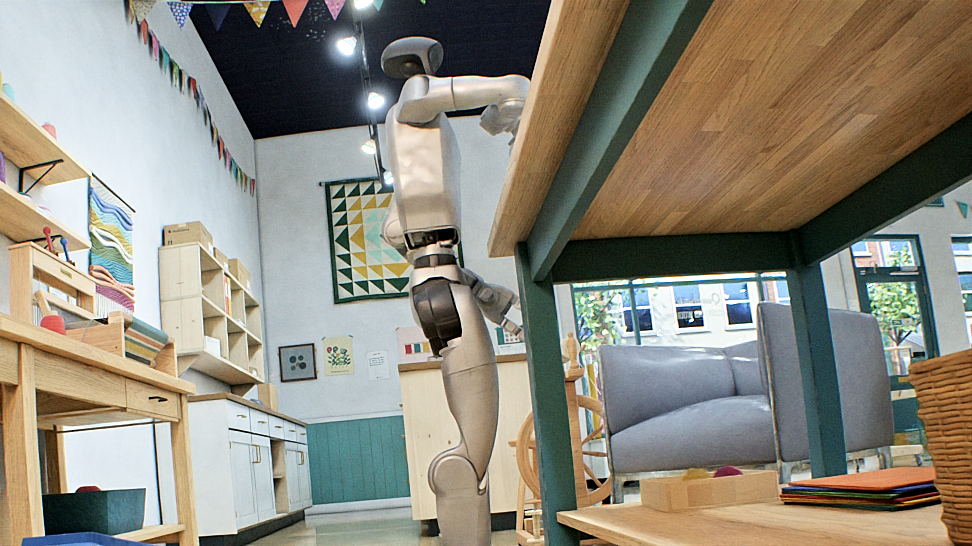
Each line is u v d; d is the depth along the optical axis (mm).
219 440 4126
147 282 4247
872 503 831
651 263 1501
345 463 7629
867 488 828
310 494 6914
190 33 5403
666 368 2354
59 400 2270
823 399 1442
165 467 4138
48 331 1666
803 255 1456
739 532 812
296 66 6404
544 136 989
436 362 4006
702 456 1983
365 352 7682
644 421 2253
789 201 1283
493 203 7677
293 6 3792
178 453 2772
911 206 1038
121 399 2198
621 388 2324
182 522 2758
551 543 1466
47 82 2957
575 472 2782
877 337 2023
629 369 2333
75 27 3236
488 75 6839
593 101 851
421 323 1340
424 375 4022
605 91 794
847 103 854
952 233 7305
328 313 7727
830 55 730
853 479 960
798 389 1782
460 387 1322
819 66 760
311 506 6968
